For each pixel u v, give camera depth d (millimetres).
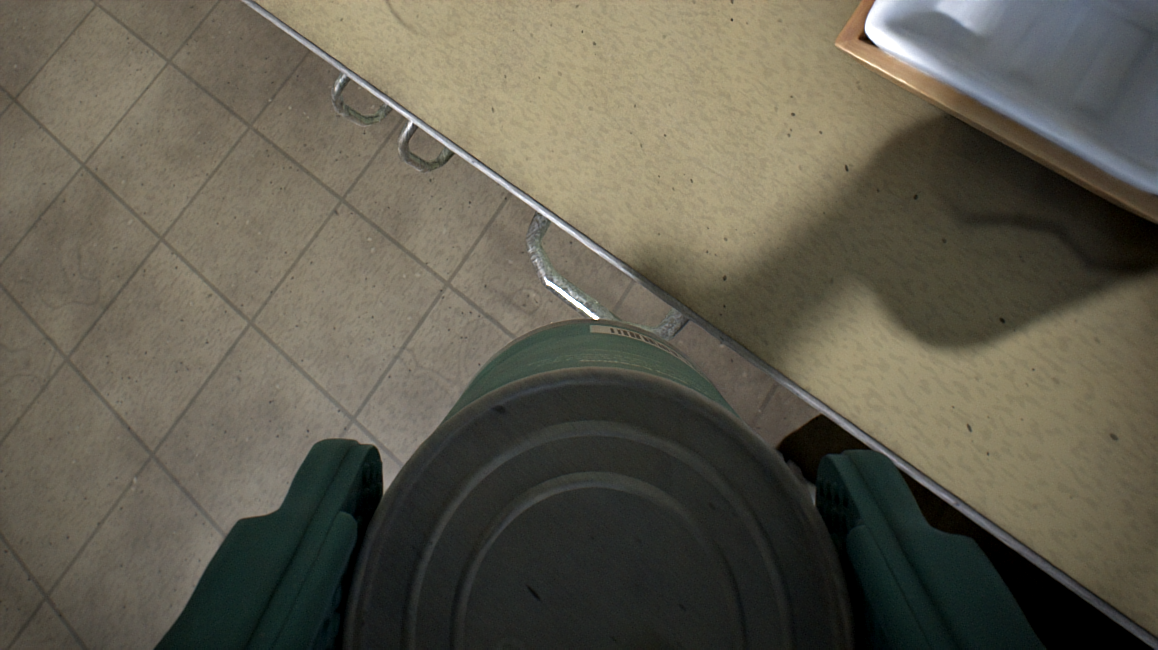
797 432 1084
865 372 308
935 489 289
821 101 350
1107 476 280
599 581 126
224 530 1190
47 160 1503
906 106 342
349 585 124
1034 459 287
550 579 127
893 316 313
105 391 1310
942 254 317
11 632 1199
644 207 349
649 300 1187
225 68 1497
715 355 1140
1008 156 326
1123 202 278
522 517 129
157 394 1290
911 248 321
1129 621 264
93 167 1476
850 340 313
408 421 1194
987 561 113
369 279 1288
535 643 124
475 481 130
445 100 388
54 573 1218
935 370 303
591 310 450
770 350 317
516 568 127
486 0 404
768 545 127
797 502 126
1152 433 282
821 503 144
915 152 334
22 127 1544
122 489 1244
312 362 1257
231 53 1507
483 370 195
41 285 1407
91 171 1474
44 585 1215
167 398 1284
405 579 127
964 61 319
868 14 311
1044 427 289
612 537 128
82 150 1495
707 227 340
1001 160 326
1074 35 316
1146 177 269
